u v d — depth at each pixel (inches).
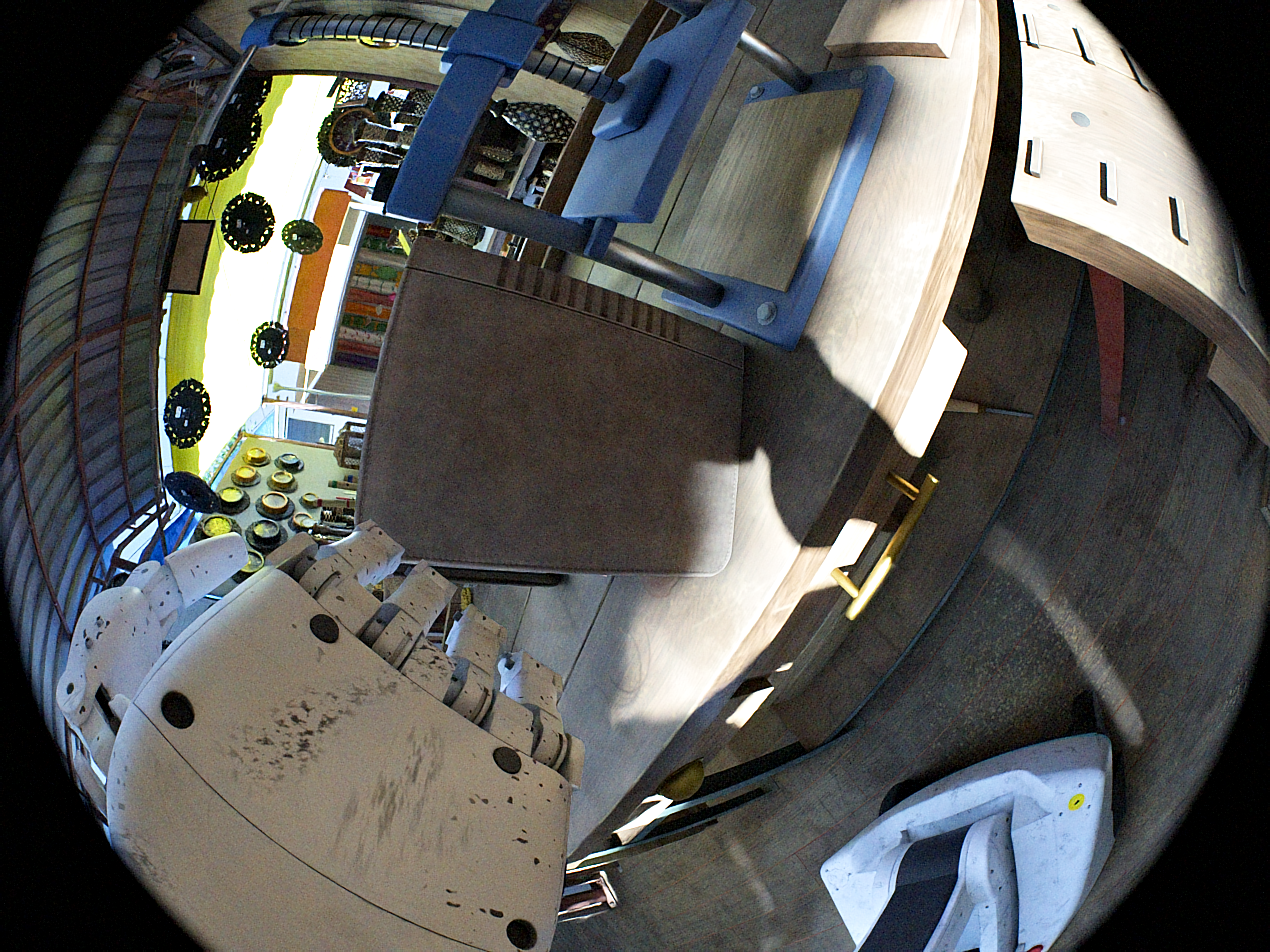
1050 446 25.99
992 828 12.67
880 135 9.24
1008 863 11.05
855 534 14.35
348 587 3.11
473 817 2.12
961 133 6.99
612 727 16.60
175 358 79.49
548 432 10.01
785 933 33.12
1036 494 26.85
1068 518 23.98
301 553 2.97
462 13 30.02
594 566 10.50
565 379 10.27
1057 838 9.14
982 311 25.82
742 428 13.22
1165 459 15.70
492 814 2.24
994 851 11.46
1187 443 13.40
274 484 131.96
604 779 16.53
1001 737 24.45
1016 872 10.15
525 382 9.74
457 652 3.89
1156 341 15.77
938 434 29.57
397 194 7.93
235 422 146.71
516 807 2.43
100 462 56.65
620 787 15.52
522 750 3.01
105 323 46.02
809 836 37.05
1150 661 13.87
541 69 7.99
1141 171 2.73
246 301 123.16
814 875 34.33
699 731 14.33
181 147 43.40
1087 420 22.90
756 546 12.17
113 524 65.77
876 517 14.52
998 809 15.32
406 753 2.20
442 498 8.69
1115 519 19.98
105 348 49.50
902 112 8.45
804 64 11.58
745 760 47.65
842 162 9.62
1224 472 8.98
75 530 41.88
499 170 79.08
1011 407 24.43
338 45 33.69
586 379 10.55
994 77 6.11
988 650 28.13
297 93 76.57
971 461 27.02
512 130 95.79
